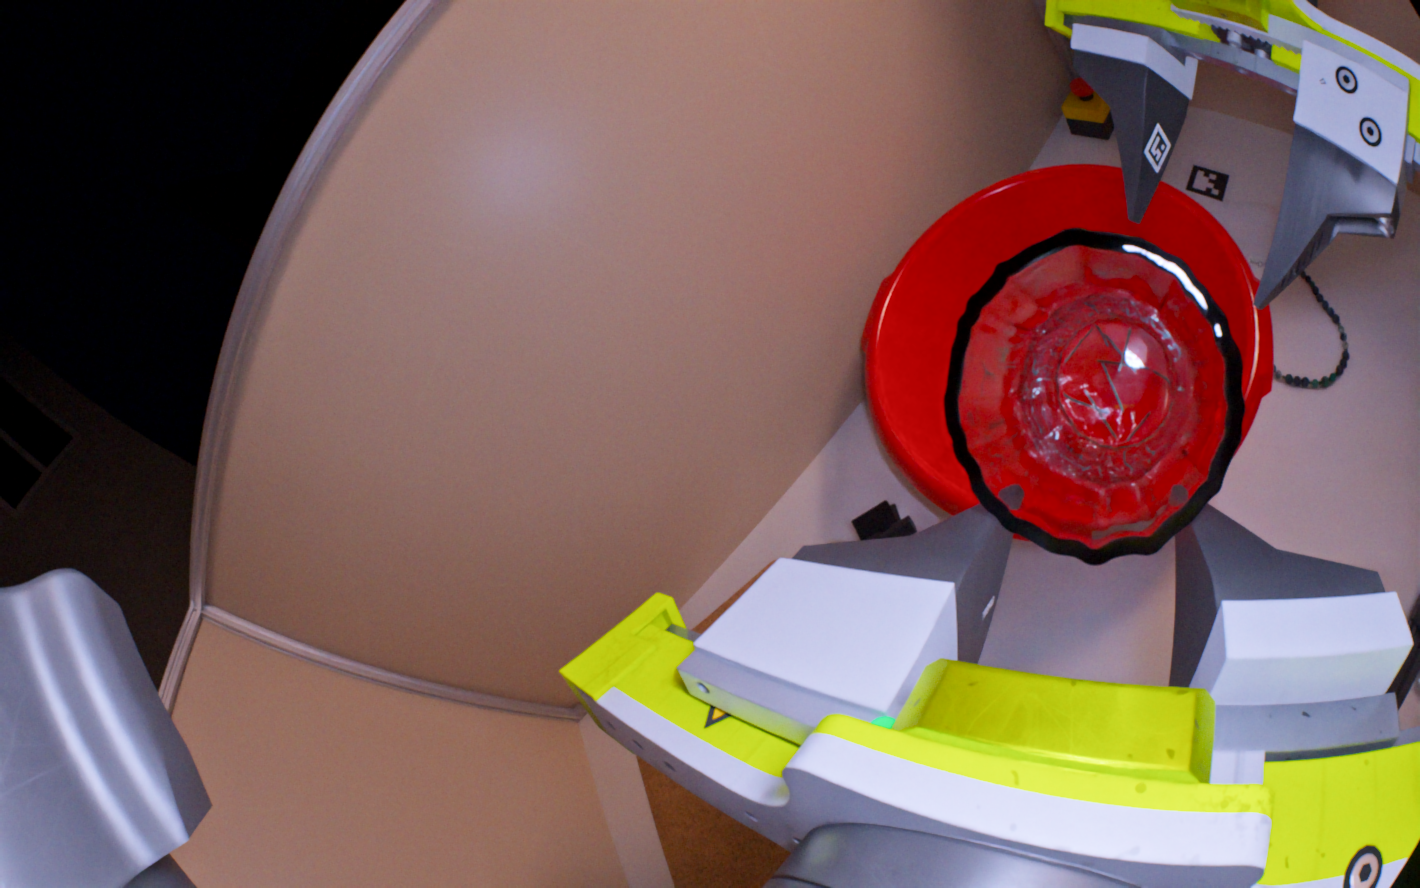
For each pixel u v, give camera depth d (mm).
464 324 399
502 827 478
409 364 396
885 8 362
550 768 623
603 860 515
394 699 546
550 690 701
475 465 469
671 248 435
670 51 338
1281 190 206
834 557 94
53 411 1322
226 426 337
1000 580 98
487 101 312
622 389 490
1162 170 104
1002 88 452
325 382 368
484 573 540
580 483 527
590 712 98
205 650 361
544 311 422
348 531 446
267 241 278
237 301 283
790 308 512
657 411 517
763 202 441
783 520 633
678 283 455
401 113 289
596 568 598
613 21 309
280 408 358
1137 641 263
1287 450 194
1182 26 58
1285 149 190
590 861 503
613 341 461
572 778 630
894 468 540
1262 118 208
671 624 112
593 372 469
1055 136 506
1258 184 235
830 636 70
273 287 309
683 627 109
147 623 1420
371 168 302
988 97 454
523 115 329
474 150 329
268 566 421
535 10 283
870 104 419
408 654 561
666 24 324
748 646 75
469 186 343
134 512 1738
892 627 67
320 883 247
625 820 565
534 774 594
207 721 296
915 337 493
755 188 431
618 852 539
